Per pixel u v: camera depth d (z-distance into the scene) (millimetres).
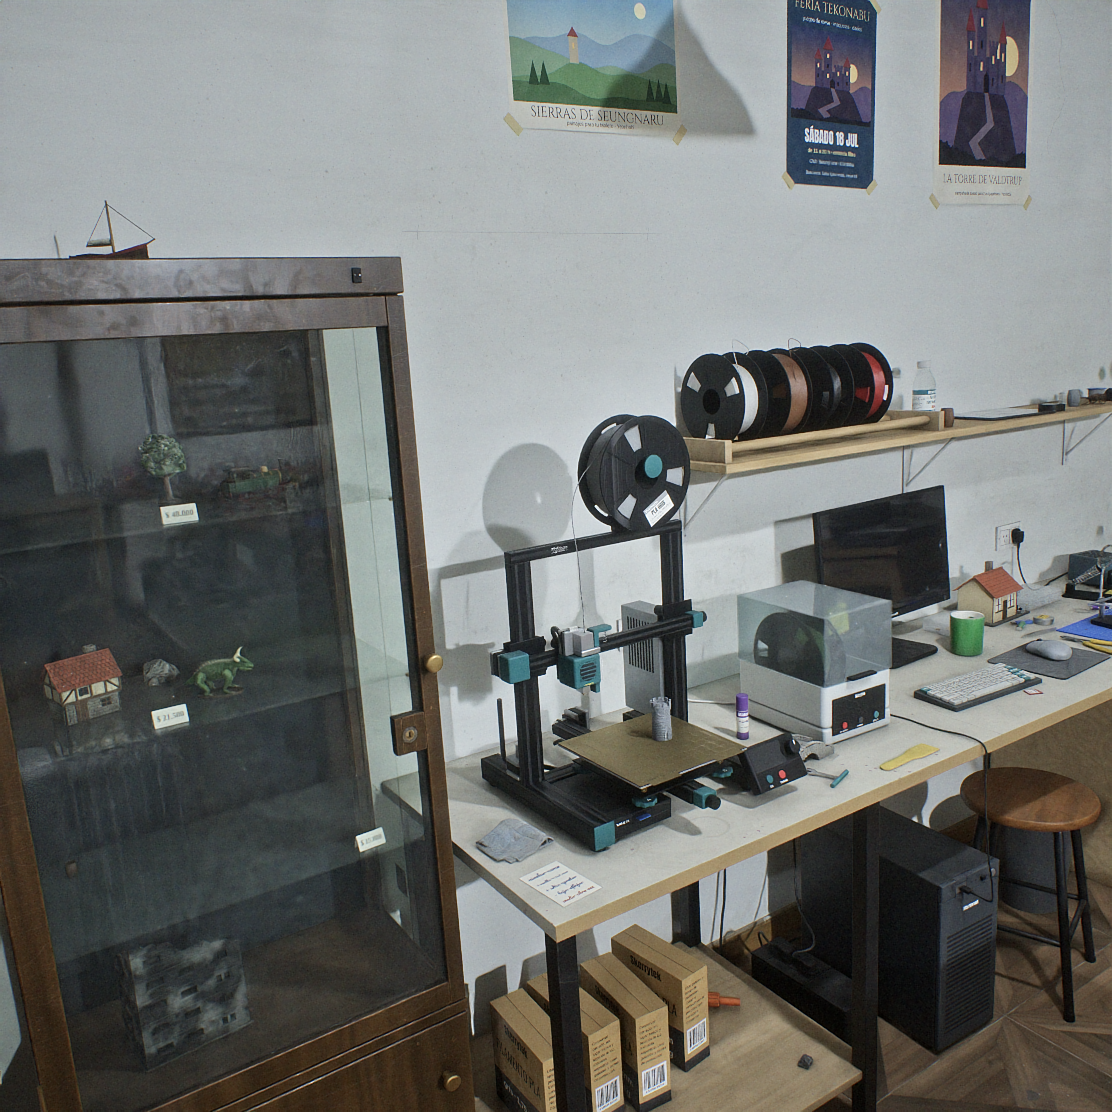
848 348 2245
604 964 1984
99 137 1501
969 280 2675
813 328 2381
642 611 1927
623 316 2074
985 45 2567
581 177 1970
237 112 1603
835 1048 2005
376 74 1716
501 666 1665
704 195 2144
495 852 1615
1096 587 2960
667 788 1640
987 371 2776
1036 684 2213
